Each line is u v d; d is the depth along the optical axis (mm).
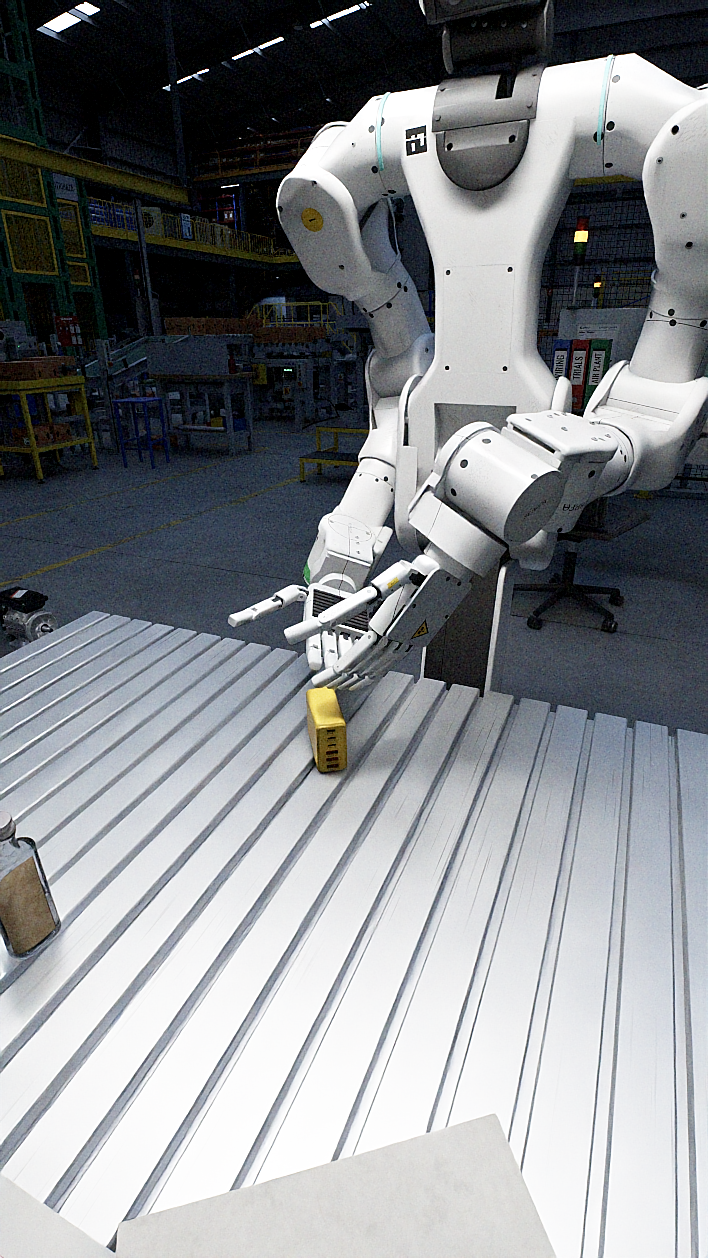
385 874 517
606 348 2831
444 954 449
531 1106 359
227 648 894
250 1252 296
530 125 629
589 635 2565
